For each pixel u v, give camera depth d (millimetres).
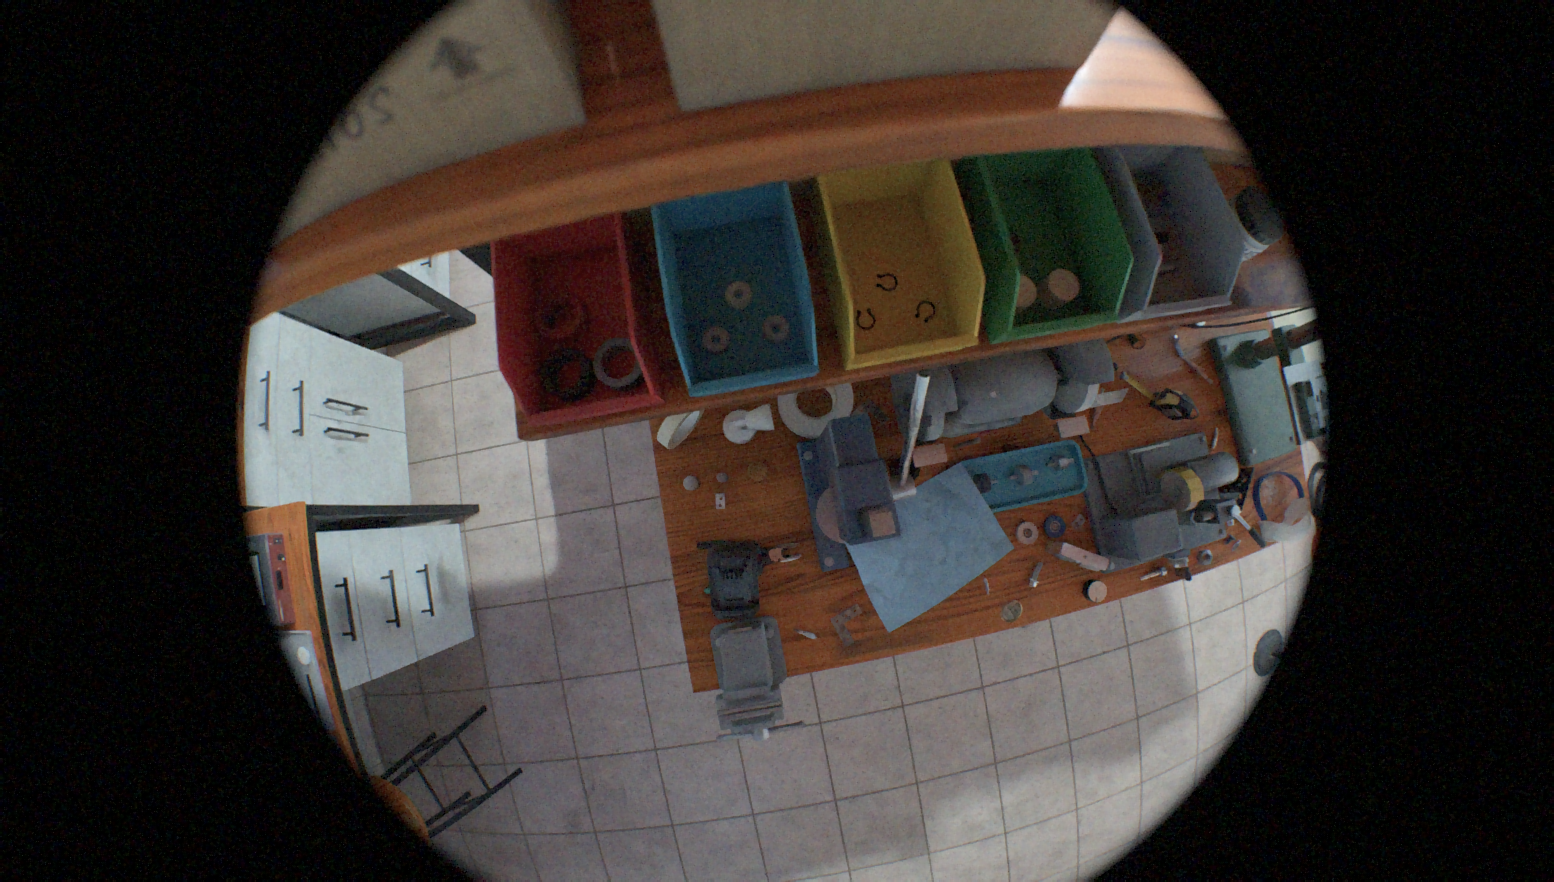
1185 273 398
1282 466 929
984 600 898
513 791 1571
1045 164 385
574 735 1604
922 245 400
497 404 1768
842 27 118
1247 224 356
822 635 891
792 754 1596
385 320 1723
